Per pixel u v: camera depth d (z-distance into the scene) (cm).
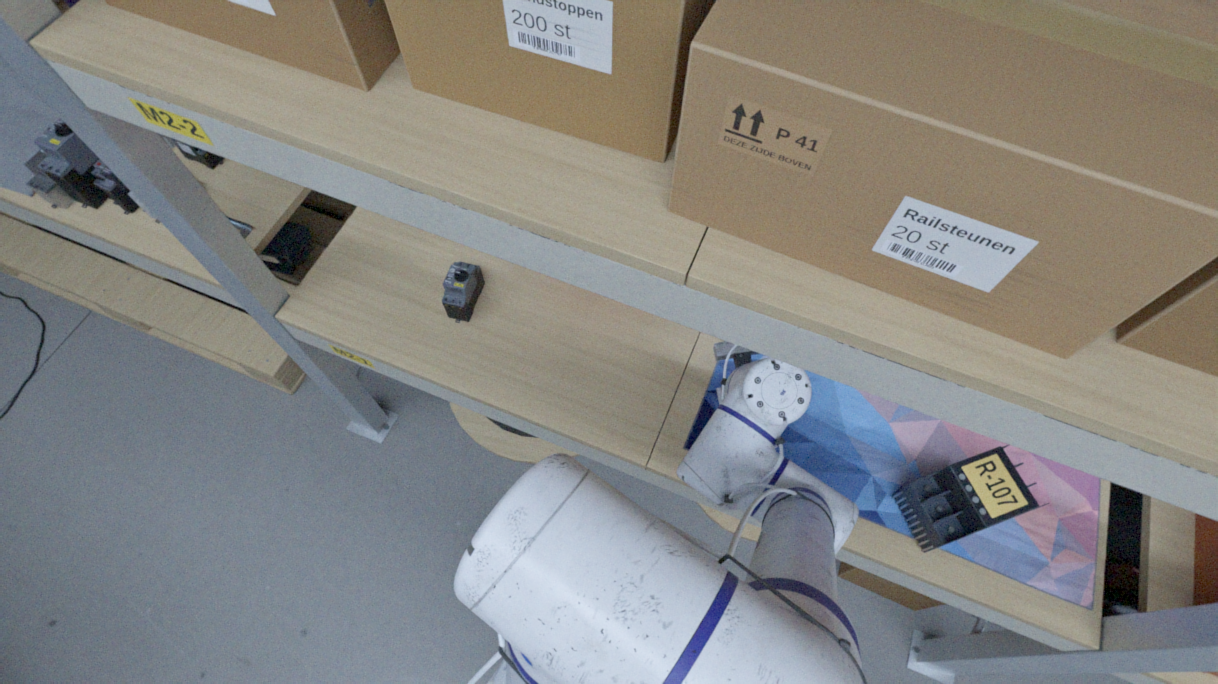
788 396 93.7
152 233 133.9
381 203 75.6
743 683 36.1
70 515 184.0
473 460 194.2
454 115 72.3
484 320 133.6
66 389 200.9
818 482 93.4
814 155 52.9
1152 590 115.2
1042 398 58.7
